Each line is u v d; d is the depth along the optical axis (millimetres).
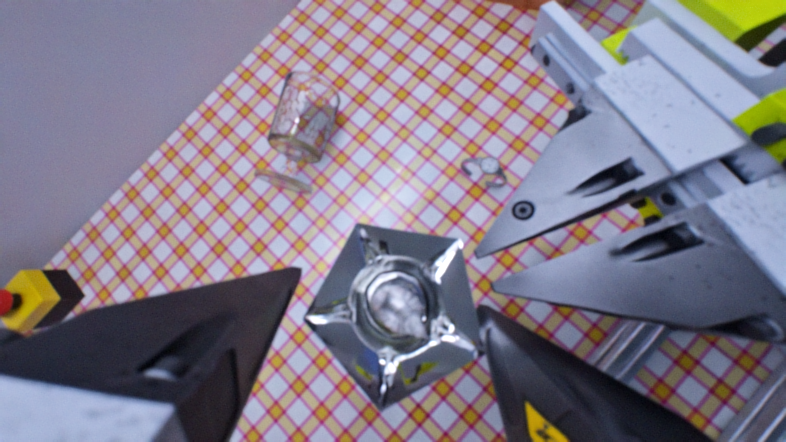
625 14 391
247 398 66
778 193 69
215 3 369
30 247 403
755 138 70
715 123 77
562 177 93
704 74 81
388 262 114
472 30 415
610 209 108
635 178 84
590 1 400
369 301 117
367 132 410
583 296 86
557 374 66
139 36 333
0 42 258
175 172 438
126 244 429
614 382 68
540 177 97
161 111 413
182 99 424
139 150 428
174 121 438
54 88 308
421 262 107
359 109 417
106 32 308
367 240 110
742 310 67
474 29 415
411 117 405
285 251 397
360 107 417
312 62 439
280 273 89
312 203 403
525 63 398
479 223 371
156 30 341
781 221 67
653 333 304
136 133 407
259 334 65
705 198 85
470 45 412
